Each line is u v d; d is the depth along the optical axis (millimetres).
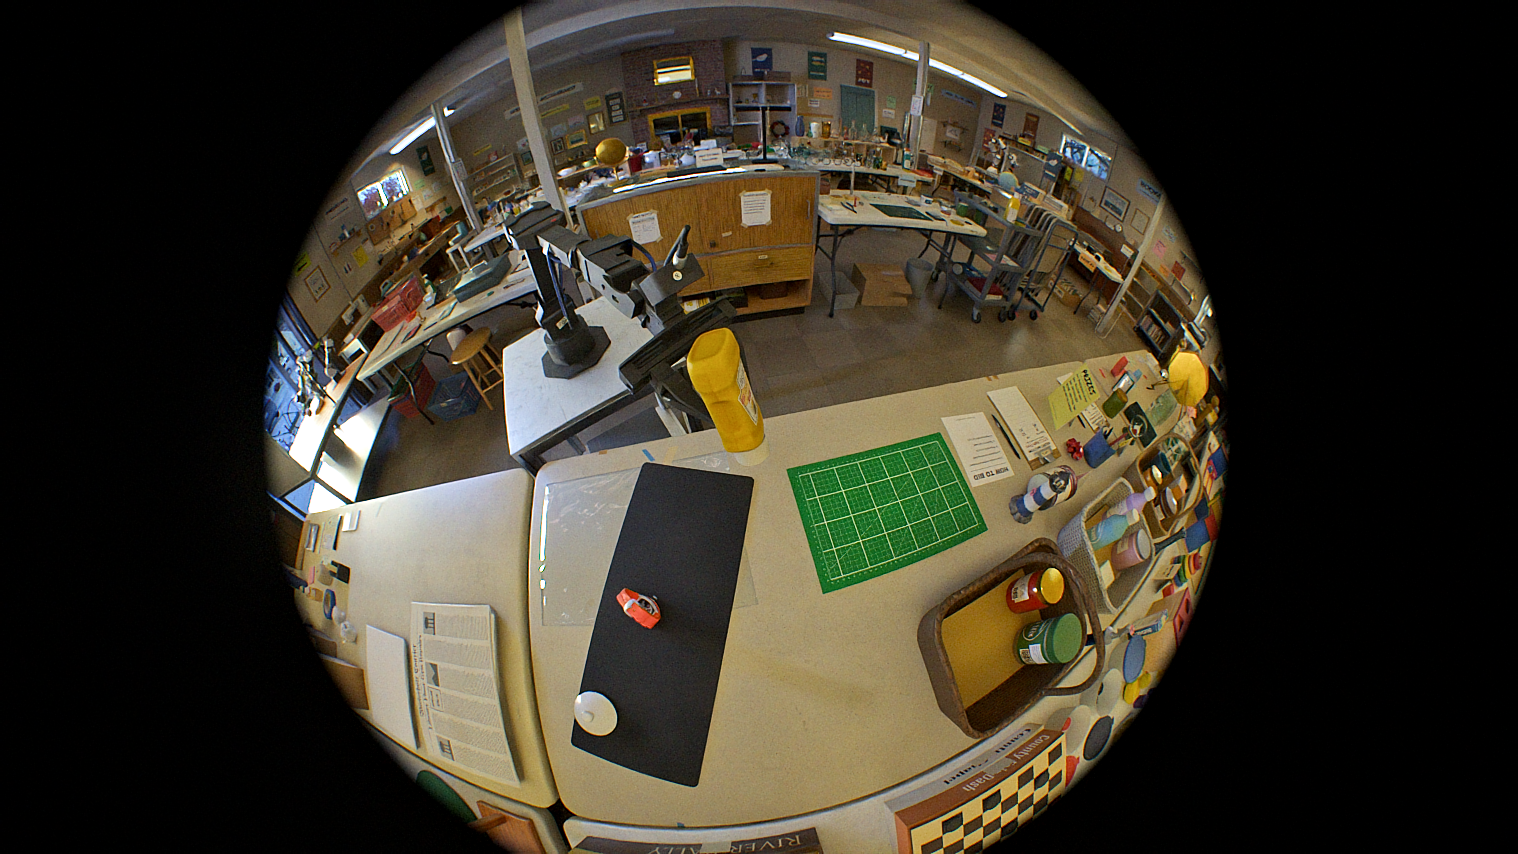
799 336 1950
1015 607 376
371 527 522
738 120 3894
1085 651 310
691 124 3874
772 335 1963
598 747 323
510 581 490
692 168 1375
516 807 199
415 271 2363
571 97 2850
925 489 570
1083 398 536
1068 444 598
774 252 1636
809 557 519
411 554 496
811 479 598
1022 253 1703
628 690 391
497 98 2179
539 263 536
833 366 1792
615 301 334
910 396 706
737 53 2827
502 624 438
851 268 2468
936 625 346
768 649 435
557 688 382
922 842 132
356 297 1665
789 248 1629
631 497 591
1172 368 568
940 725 320
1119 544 372
